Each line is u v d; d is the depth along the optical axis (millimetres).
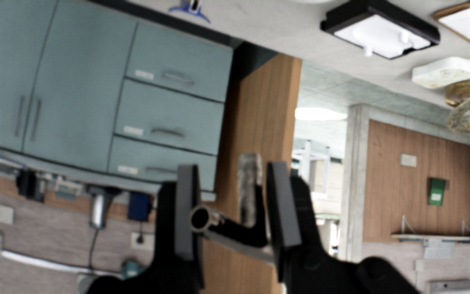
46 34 1520
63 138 1528
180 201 130
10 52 1382
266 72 1948
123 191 1740
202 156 1973
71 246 1826
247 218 150
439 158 3882
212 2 437
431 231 3652
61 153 1512
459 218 3925
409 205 3533
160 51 1908
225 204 2035
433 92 691
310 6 445
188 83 1984
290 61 1759
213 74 2083
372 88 3055
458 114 640
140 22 1854
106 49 1723
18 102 1393
